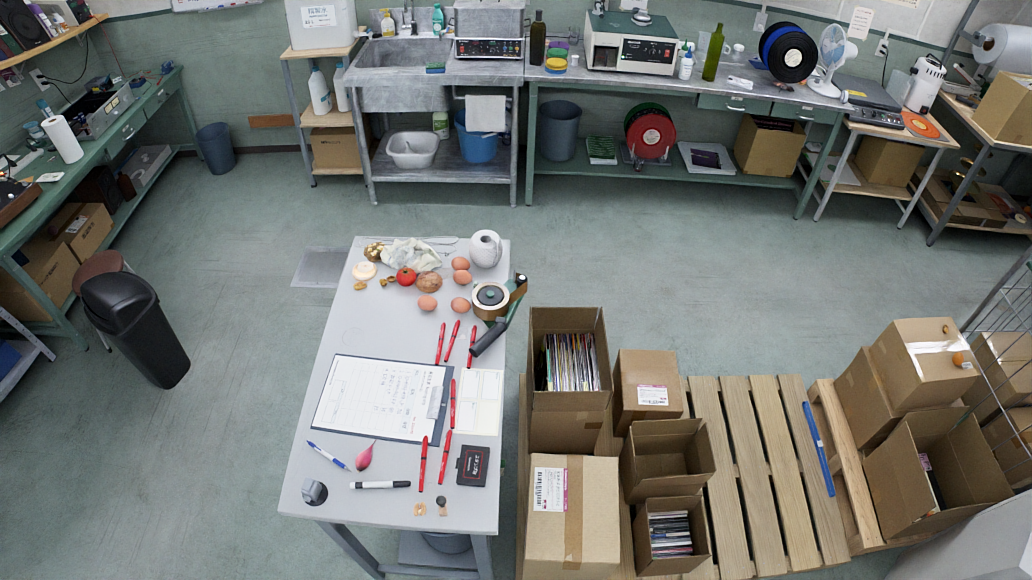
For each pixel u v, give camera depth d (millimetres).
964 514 1524
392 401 1266
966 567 1214
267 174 3285
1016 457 1679
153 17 2632
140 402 2080
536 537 1429
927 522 1549
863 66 2918
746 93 2504
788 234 3069
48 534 1621
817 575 1714
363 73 2473
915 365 1674
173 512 1757
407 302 1487
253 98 3142
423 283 1501
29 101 2318
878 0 2579
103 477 1804
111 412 2022
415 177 2954
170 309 2472
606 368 1744
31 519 1653
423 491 1118
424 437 1194
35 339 2058
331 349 1364
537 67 2546
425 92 2624
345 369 1320
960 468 1685
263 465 1957
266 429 2070
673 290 2715
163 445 1953
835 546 1696
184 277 2632
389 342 1391
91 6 2531
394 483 1111
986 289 2831
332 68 3028
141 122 2588
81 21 2373
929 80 2661
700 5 2738
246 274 2669
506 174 2992
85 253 2440
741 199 3278
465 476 1133
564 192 3229
